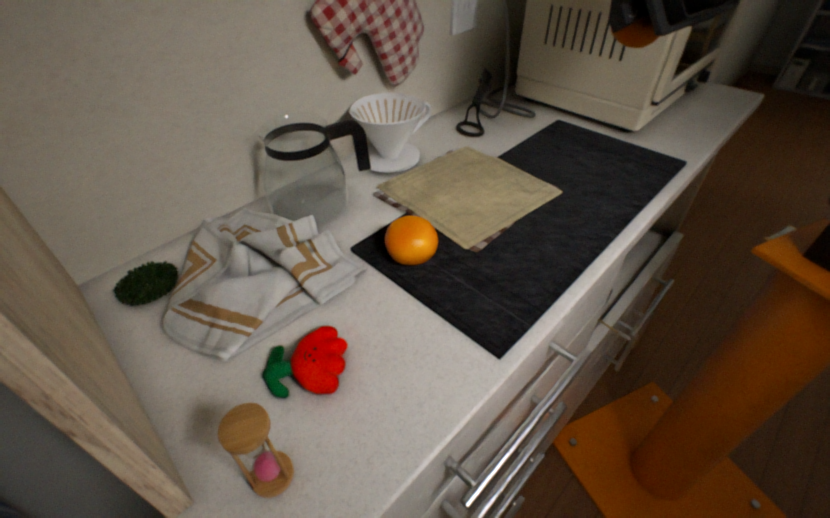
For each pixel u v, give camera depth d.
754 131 2.626
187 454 0.351
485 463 0.572
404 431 0.362
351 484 0.331
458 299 0.467
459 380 0.397
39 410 0.204
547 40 0.764
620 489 1.118
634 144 0.718
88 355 0.293
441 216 0.574
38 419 0.565
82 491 0.669
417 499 0.403
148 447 0.289
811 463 1.167
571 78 0.767
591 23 0.698
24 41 0.377
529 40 0.789
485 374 0.401
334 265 0.505
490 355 0.417
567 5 0.711
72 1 0.387
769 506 1.080
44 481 0.613
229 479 0.336
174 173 0.526
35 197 0.435
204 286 0.466
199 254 0.514
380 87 0.703
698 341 1.475
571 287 0.482
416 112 0.663
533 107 0.850
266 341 0.436
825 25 2.982
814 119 2.728
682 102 0.852
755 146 2.486
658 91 0.686
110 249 0.513
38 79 0.395
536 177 0.648
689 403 0.905
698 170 0.687
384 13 0.584
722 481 1.127
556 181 0.638
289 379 0.402
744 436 0.858
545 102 0.828
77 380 0.221
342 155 0.713
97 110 0.439
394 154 0.673
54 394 0.206
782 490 1.118
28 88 0.393
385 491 0.327
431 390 0.390
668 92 0.711
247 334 0.434
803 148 2.454
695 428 0.903
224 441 0.273
